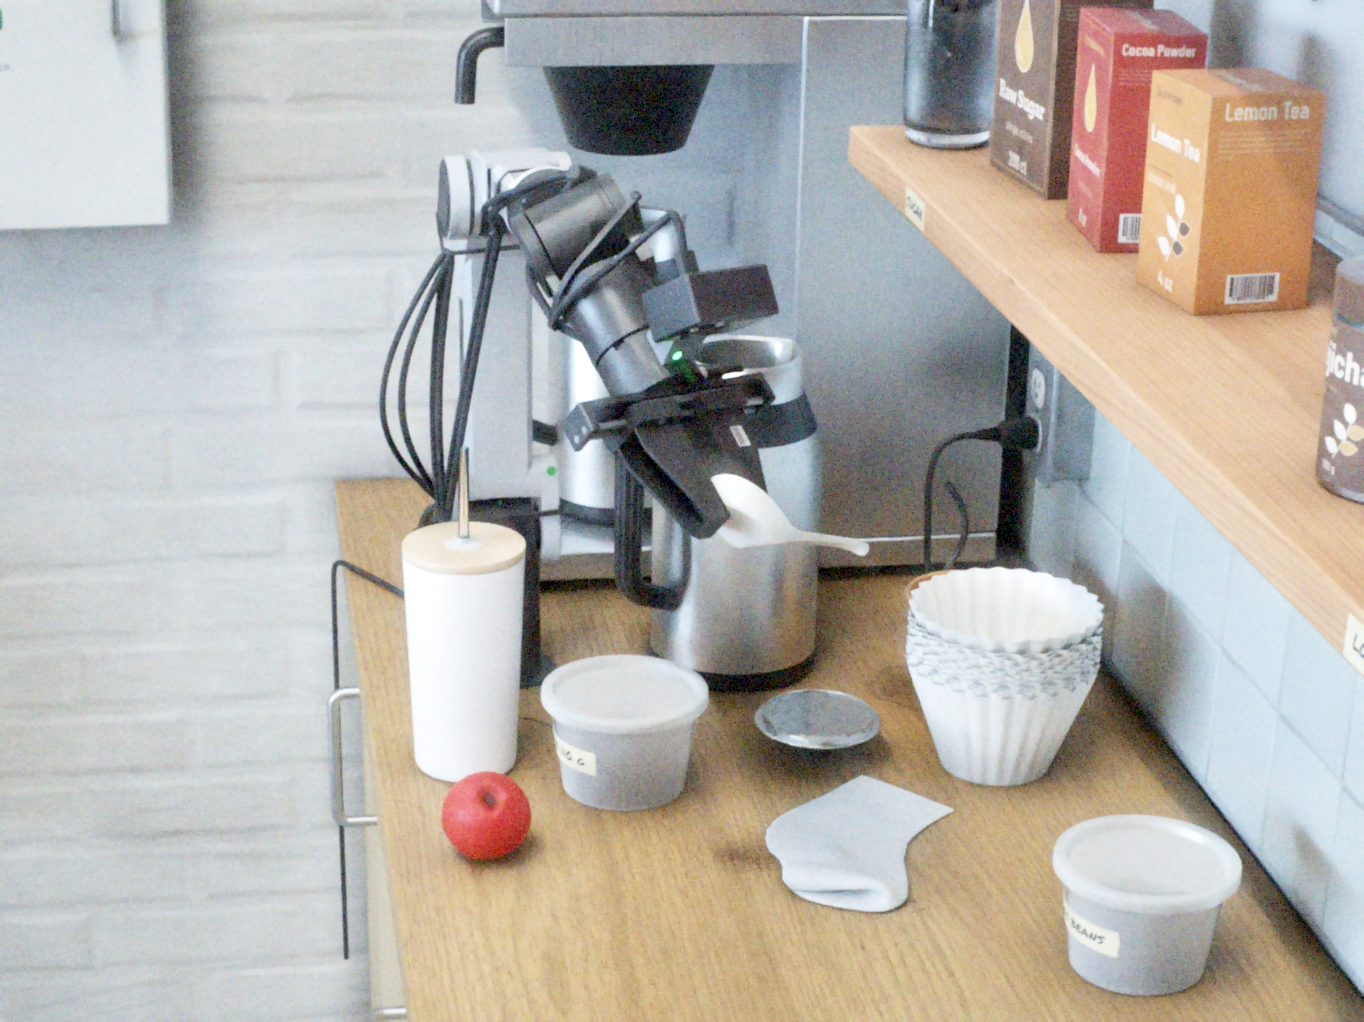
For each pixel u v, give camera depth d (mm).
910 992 1651
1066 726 1915
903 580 2300
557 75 2171
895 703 2060
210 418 2472
